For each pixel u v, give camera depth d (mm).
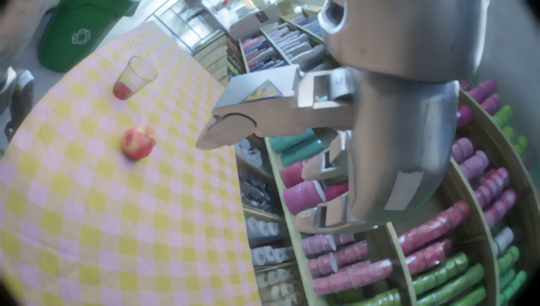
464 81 866
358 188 67
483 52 747
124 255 242
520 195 298
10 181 86
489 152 653
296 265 978
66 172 215
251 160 1311
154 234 334
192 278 337
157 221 362
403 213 64
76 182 228
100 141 318
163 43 747
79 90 291
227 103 74
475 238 445
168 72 694
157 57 659
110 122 362
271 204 1183
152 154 452
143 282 234
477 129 741
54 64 615
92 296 125
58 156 207
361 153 58
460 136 982
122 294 178
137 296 200
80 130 275
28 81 186
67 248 146
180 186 489
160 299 234
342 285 676
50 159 188
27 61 397
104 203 267
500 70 626
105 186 287
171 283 284
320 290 717
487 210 440
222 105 74
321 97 1443
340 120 67
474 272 310
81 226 197
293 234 924
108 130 349
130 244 269
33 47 420
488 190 465
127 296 183
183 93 733
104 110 354
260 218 983
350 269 756
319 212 139
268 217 991
